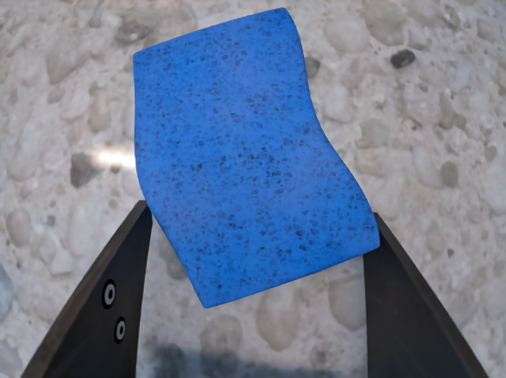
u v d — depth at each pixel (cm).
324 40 13.1
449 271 11.7
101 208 11.9
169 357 11.1
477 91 12.9
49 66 12.8
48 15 13.3
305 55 13.0
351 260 11.7
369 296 9.9
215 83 9.8
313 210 9.3
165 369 11.0
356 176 12.2
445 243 11.8
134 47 13.0
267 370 11.0
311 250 9.1
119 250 7.7
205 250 9.1
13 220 11.7
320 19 13.3
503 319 11.3
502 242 11.8
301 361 11.1
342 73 12.8
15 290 11.3
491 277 11.6
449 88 12.9
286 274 9.0
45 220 11.8
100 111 12.5
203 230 9.1
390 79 12.9
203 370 11.0
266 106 9.7
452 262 11.7
